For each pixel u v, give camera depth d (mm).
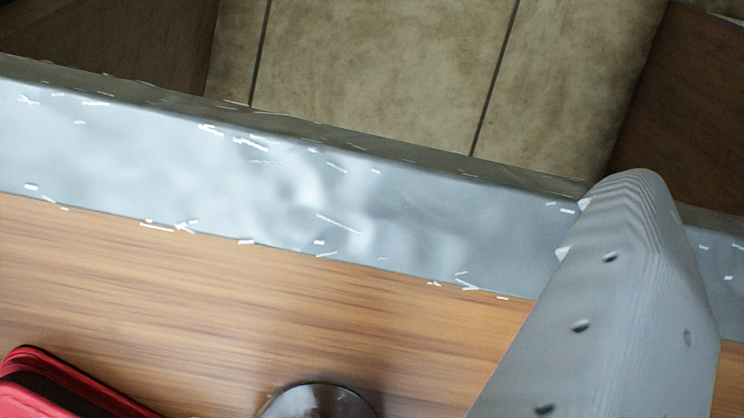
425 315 226
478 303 225
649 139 1020
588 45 1071
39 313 223
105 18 443
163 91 216
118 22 477
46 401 213
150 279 220
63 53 376
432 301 224
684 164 922
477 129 1113
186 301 223
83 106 200
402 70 1080
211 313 224
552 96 1097
